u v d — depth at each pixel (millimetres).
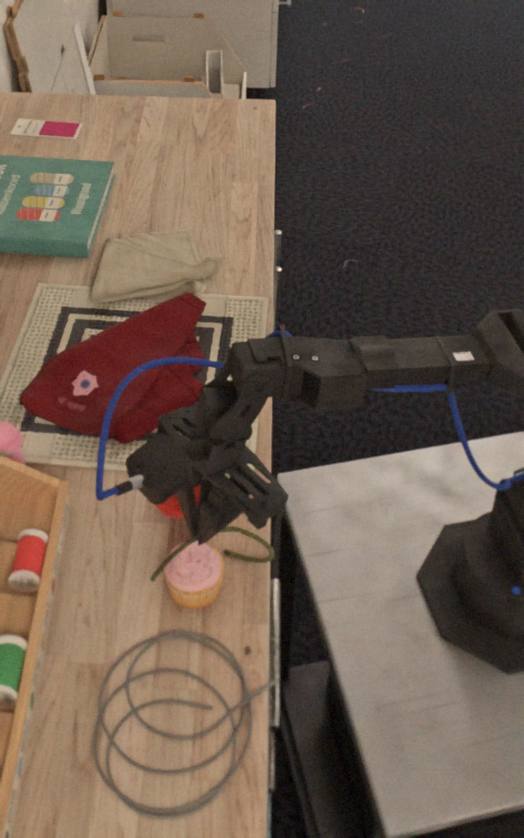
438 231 2941
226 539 1125
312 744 1624
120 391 930
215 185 1667
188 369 1310
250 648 1023
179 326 1373
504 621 1224
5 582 1047
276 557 1522
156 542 1121
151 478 911
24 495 1135
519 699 1182
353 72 3688
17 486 1128
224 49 3144
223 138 1781
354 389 944
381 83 3627
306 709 1669
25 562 1038
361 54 3799
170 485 915
